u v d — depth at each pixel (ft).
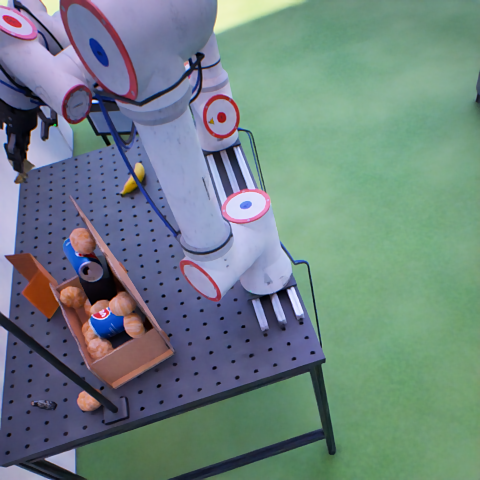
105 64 1.726
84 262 3.160
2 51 2.455
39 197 4.766
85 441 3.239
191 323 3.572
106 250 3.067
